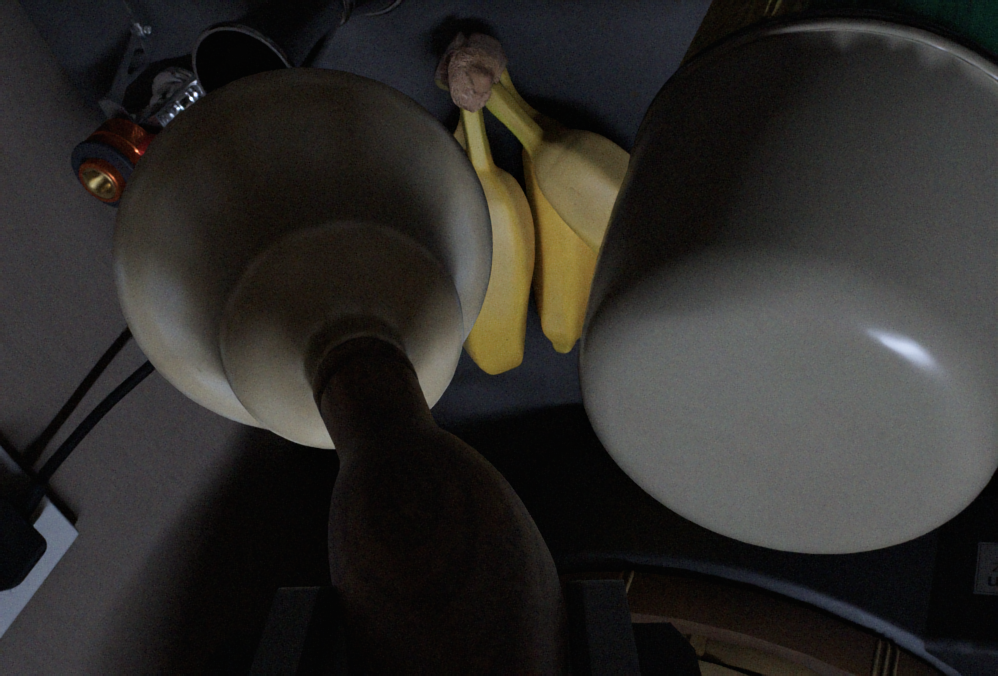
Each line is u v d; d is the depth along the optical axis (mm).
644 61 441
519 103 455
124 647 596
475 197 245
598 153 436
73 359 576
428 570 118
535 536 128
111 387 596
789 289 164
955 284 165
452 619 114
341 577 129
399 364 177
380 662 119
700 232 174
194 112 227
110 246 599
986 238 172
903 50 190
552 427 620
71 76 567
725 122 188
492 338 503
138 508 608
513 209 457
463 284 243
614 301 182
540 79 465
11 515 503
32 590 539
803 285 163
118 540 596
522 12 446
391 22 472
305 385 194
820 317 163
